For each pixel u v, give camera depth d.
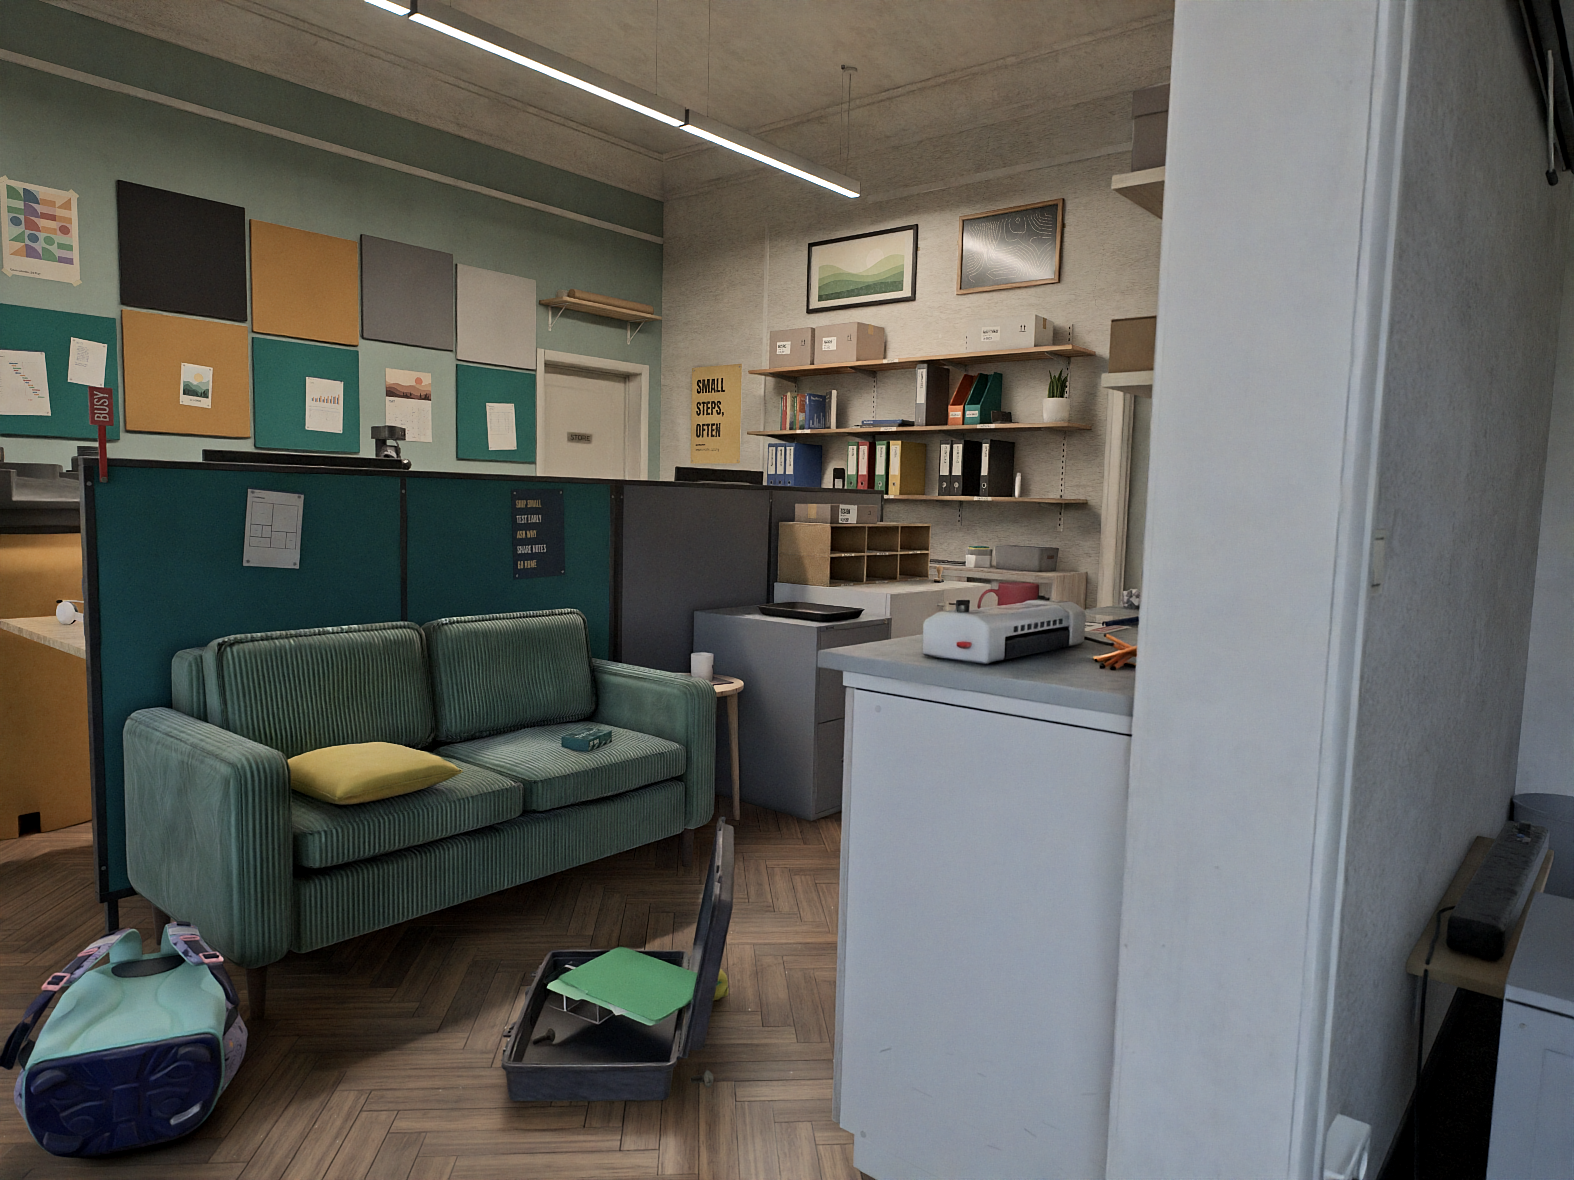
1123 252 5.468
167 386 5.215
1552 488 3.103
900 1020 1.711
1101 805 1.463
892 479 6.122
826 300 6.739
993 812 1.576
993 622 1.649
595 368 7.360
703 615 4.010
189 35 5.179
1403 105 1.110
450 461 6.497
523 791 2.643
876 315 6.504
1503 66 1.789
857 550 4.441
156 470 2.572
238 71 5.373
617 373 7.628
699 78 6.029
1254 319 1.163
